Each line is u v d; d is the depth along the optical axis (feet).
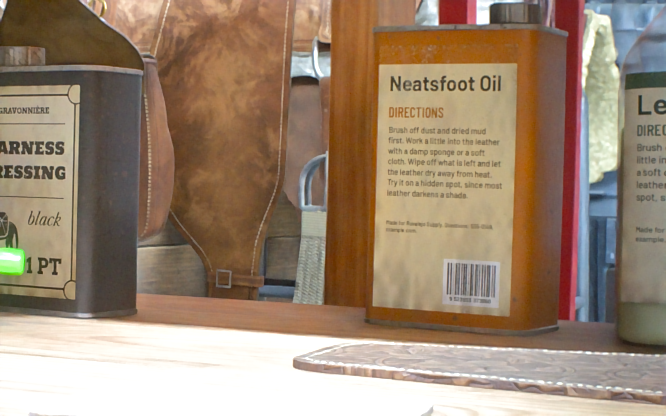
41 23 6.972
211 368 2.546
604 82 10.071
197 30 7.380
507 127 3.147
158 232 7.141
